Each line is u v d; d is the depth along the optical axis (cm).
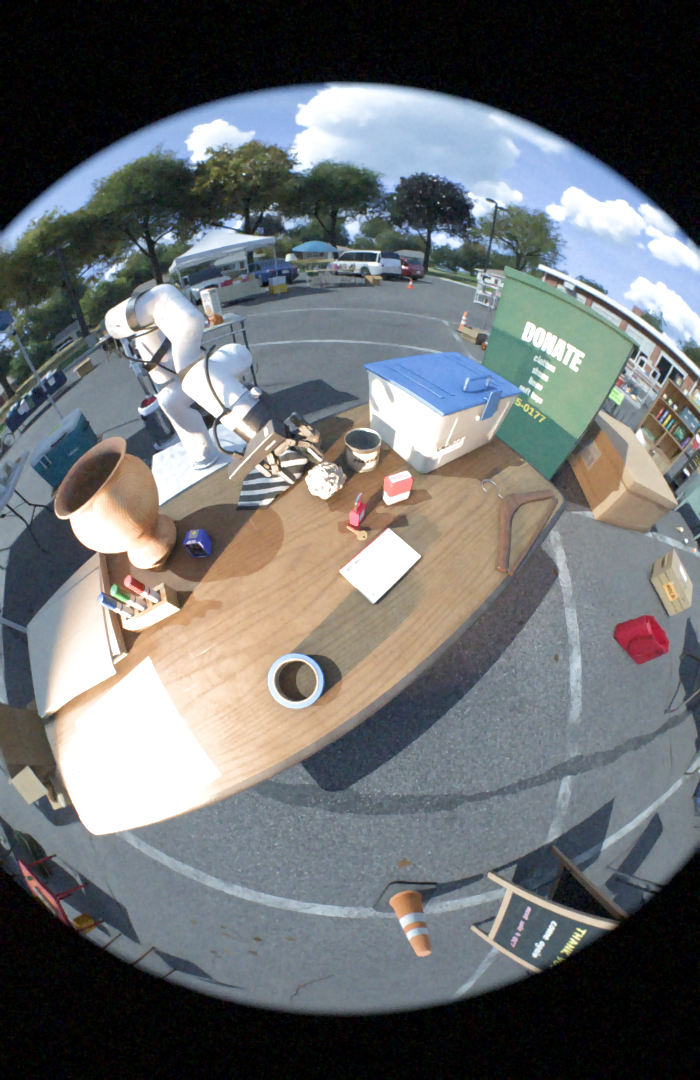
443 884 50.2
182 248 2095.6
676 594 95.8
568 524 151.0
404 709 103.2
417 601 52.3
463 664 111.8
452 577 54.7
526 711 96.9
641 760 58.1
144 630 48.3
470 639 117.5
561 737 85.9
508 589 129.3
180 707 41.0
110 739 34.5
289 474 51.9
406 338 316.0
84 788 24.9
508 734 92.4
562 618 119.0
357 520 58.7
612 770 64.2
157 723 38.6
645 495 112.2
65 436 107.5
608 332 46.7
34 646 38.7
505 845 58.3
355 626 50.1
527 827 61.6
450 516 62.4
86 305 1515.0
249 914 36.2
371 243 3624.0
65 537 149.3
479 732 94.9
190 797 31.3
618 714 83.1
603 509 144.6
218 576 55.1
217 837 66.2
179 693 42.4
